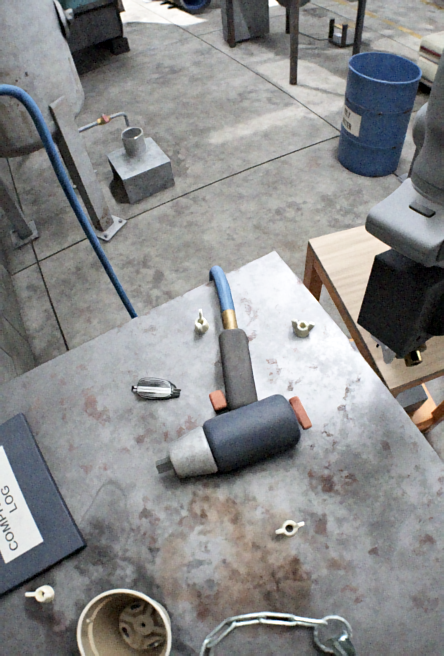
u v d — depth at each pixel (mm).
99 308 1764
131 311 1129
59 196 2191
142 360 589
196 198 2066
